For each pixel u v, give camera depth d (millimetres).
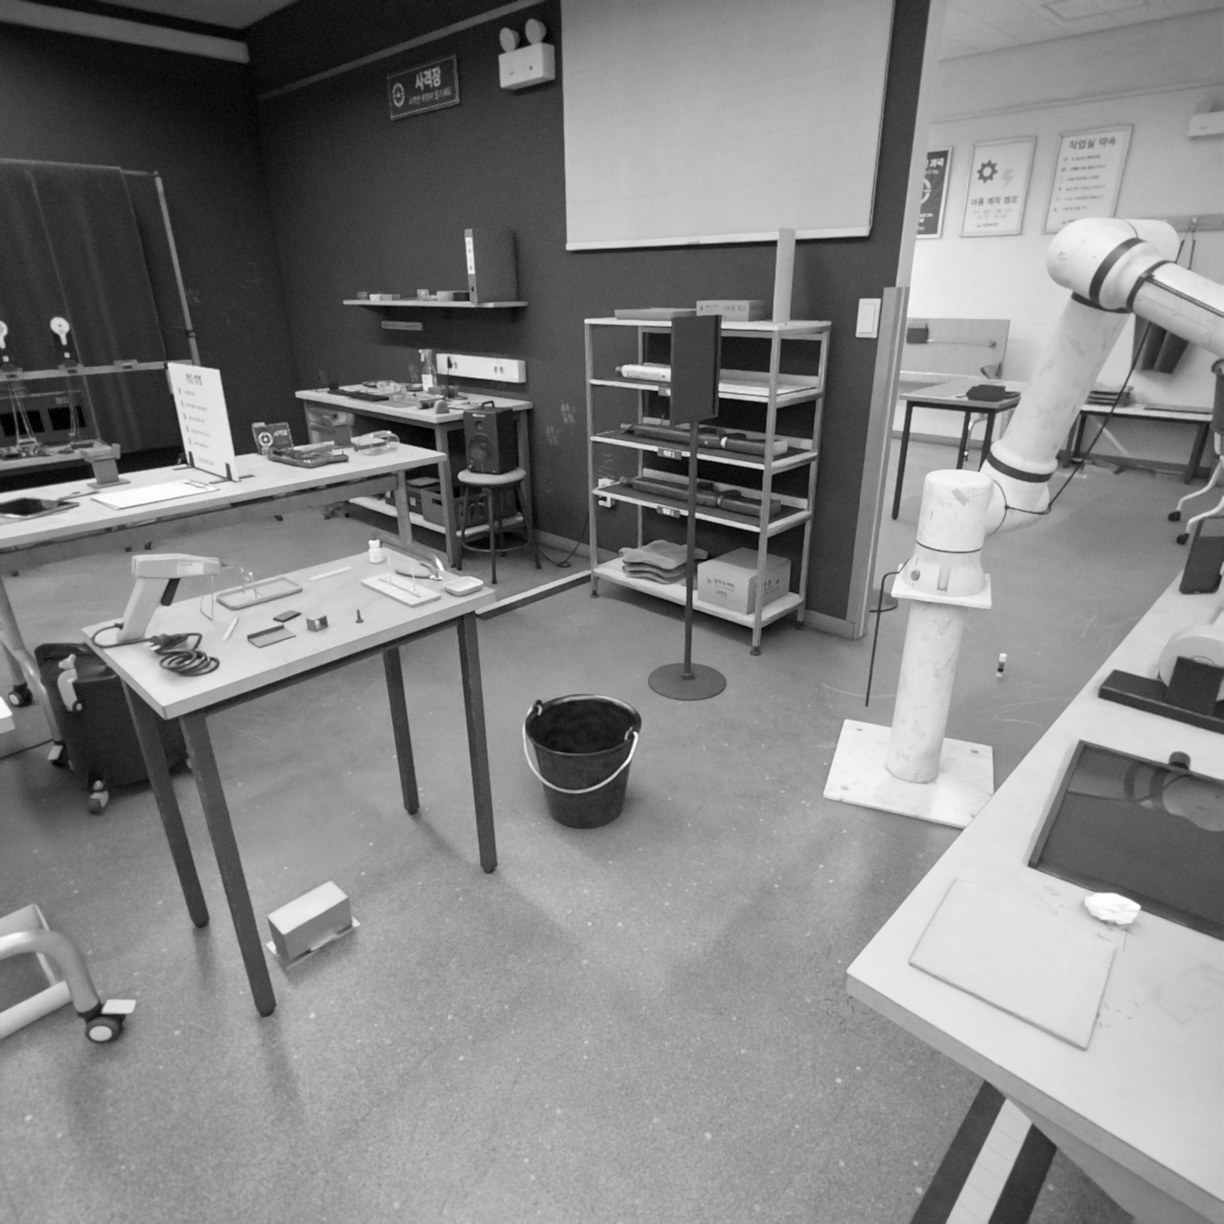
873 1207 1230
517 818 2129
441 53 3765
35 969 1649
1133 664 1350
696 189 3011
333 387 4473
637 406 3561
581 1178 1275
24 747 2488
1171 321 1461
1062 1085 653
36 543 4459
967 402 4158
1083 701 1236
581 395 3787
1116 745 1120
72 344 4013
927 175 6167
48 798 2239
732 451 2956
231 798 2228
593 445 3326
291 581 1693
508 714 2638
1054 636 3147
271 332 5523
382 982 1637
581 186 3391
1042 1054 679
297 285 5355
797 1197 1245
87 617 3456
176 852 1688
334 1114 1378
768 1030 1521
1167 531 4392
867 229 2605
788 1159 1298
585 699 2206
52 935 1409
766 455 2732
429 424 3755
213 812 1362
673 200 3094
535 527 4331
